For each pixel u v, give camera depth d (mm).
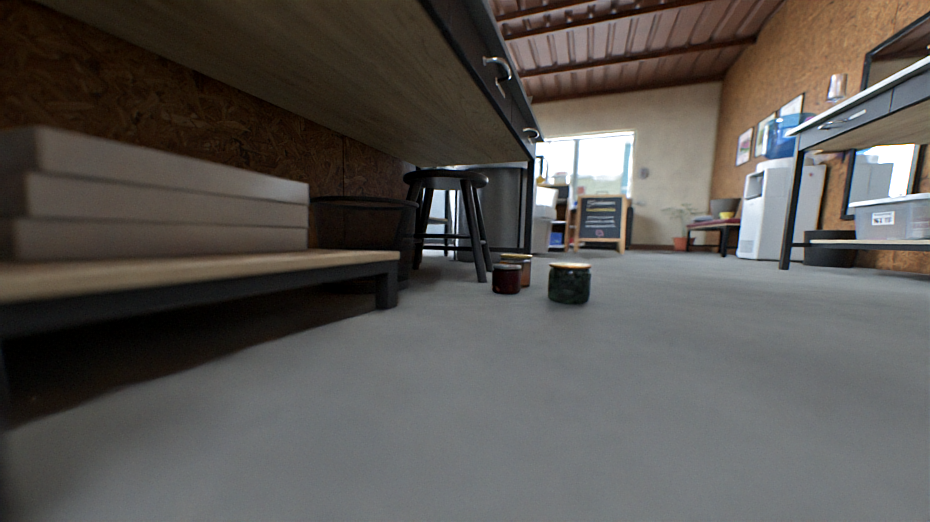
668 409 256
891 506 165
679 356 374
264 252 482
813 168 2185
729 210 3174
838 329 504
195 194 393
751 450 207
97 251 319
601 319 542
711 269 1556
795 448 210
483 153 1269
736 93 3688
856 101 1187
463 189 1004
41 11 505
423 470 184
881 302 747
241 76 681
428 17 493
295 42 557
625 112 4527
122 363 327
